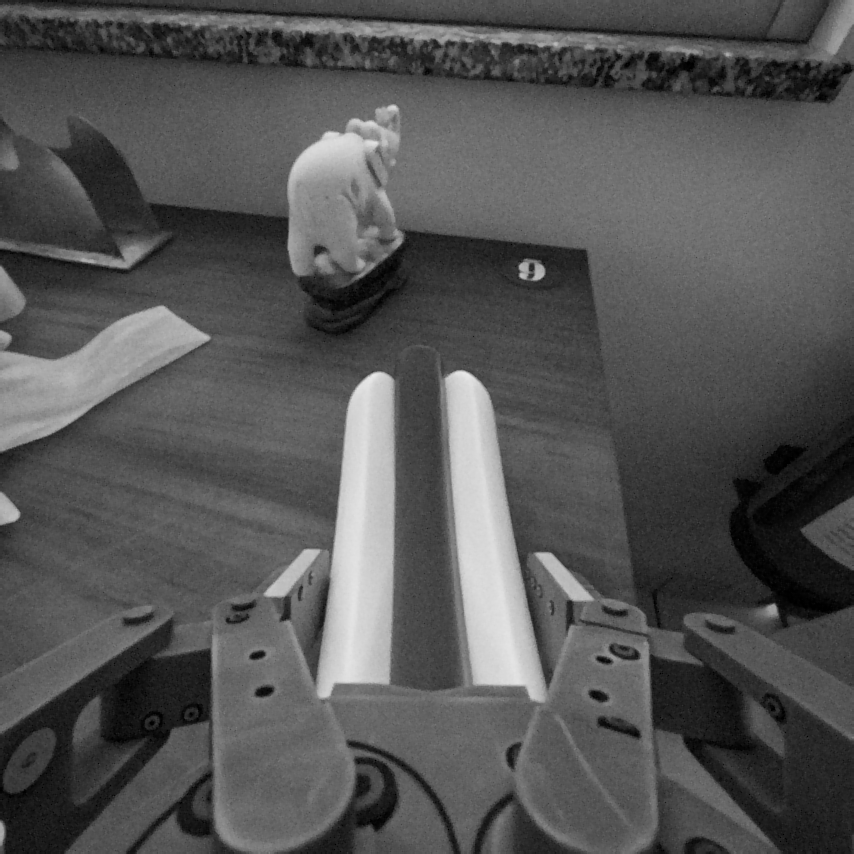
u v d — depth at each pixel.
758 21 0.286
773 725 0.266
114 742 0.075
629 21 0.298
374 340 0.256
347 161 0.214
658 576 0.834
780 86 0.254
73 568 0.162
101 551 0.167
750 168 0.316
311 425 0.211
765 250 0.357
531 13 0.304
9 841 0.053
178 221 0.354
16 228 0.302
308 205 0.211
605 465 0.199
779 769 0.071
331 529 0.175
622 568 0.167
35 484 0.186
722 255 0.366
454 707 0.059
